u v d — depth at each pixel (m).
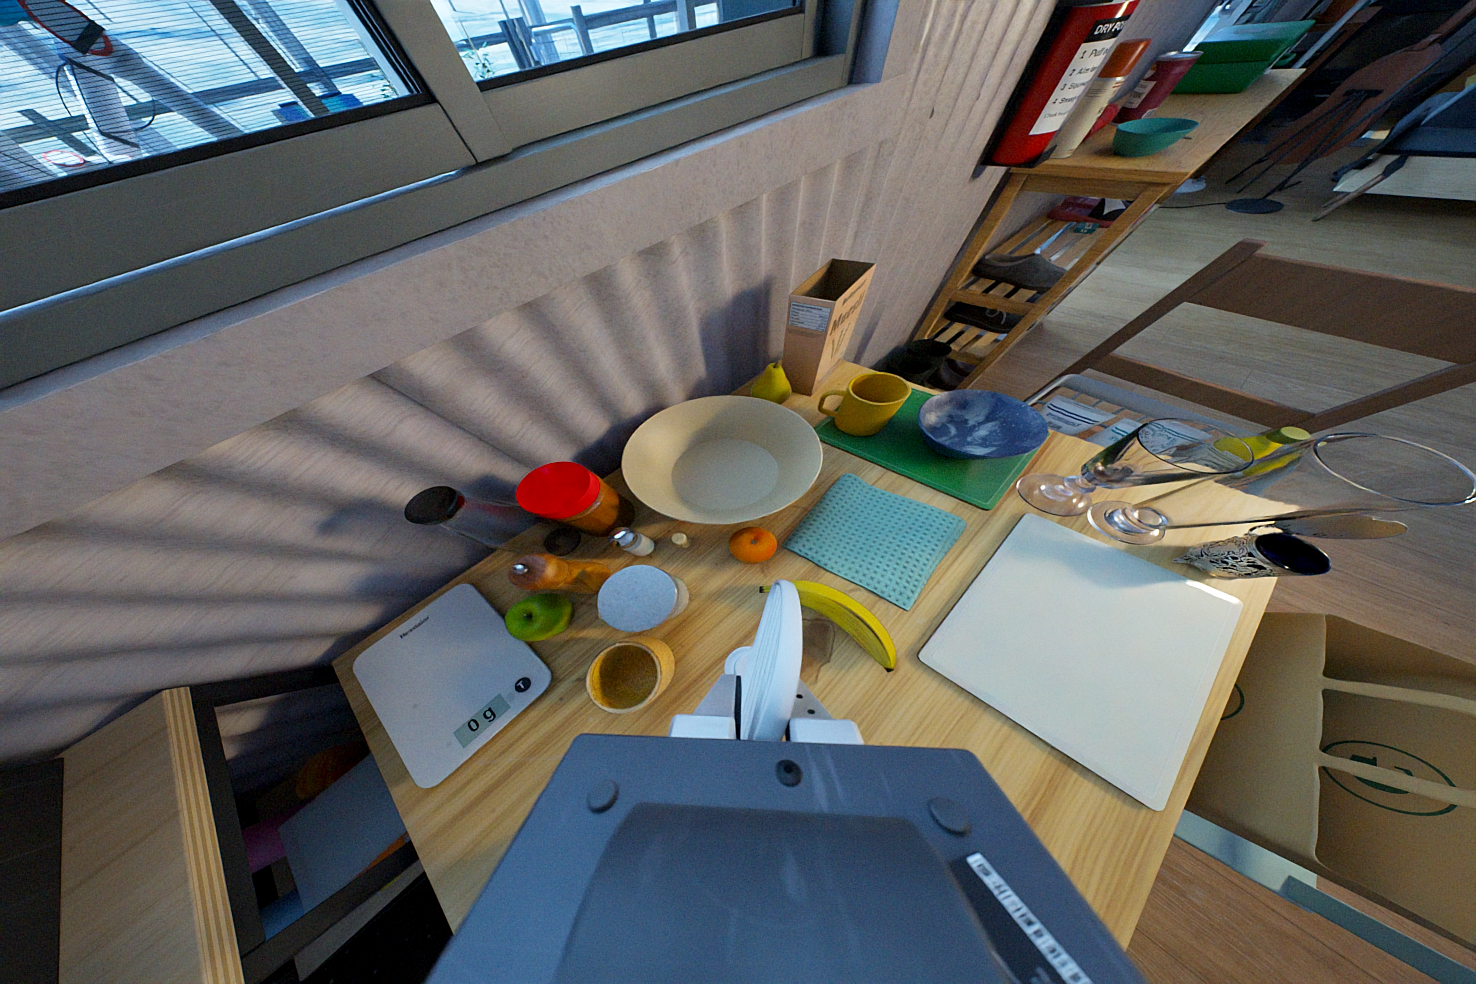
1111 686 0.309
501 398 0.344
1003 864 0.054
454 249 0.226
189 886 0.227
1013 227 1.127
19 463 0.173
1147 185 0.662
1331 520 0.291
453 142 0.218
